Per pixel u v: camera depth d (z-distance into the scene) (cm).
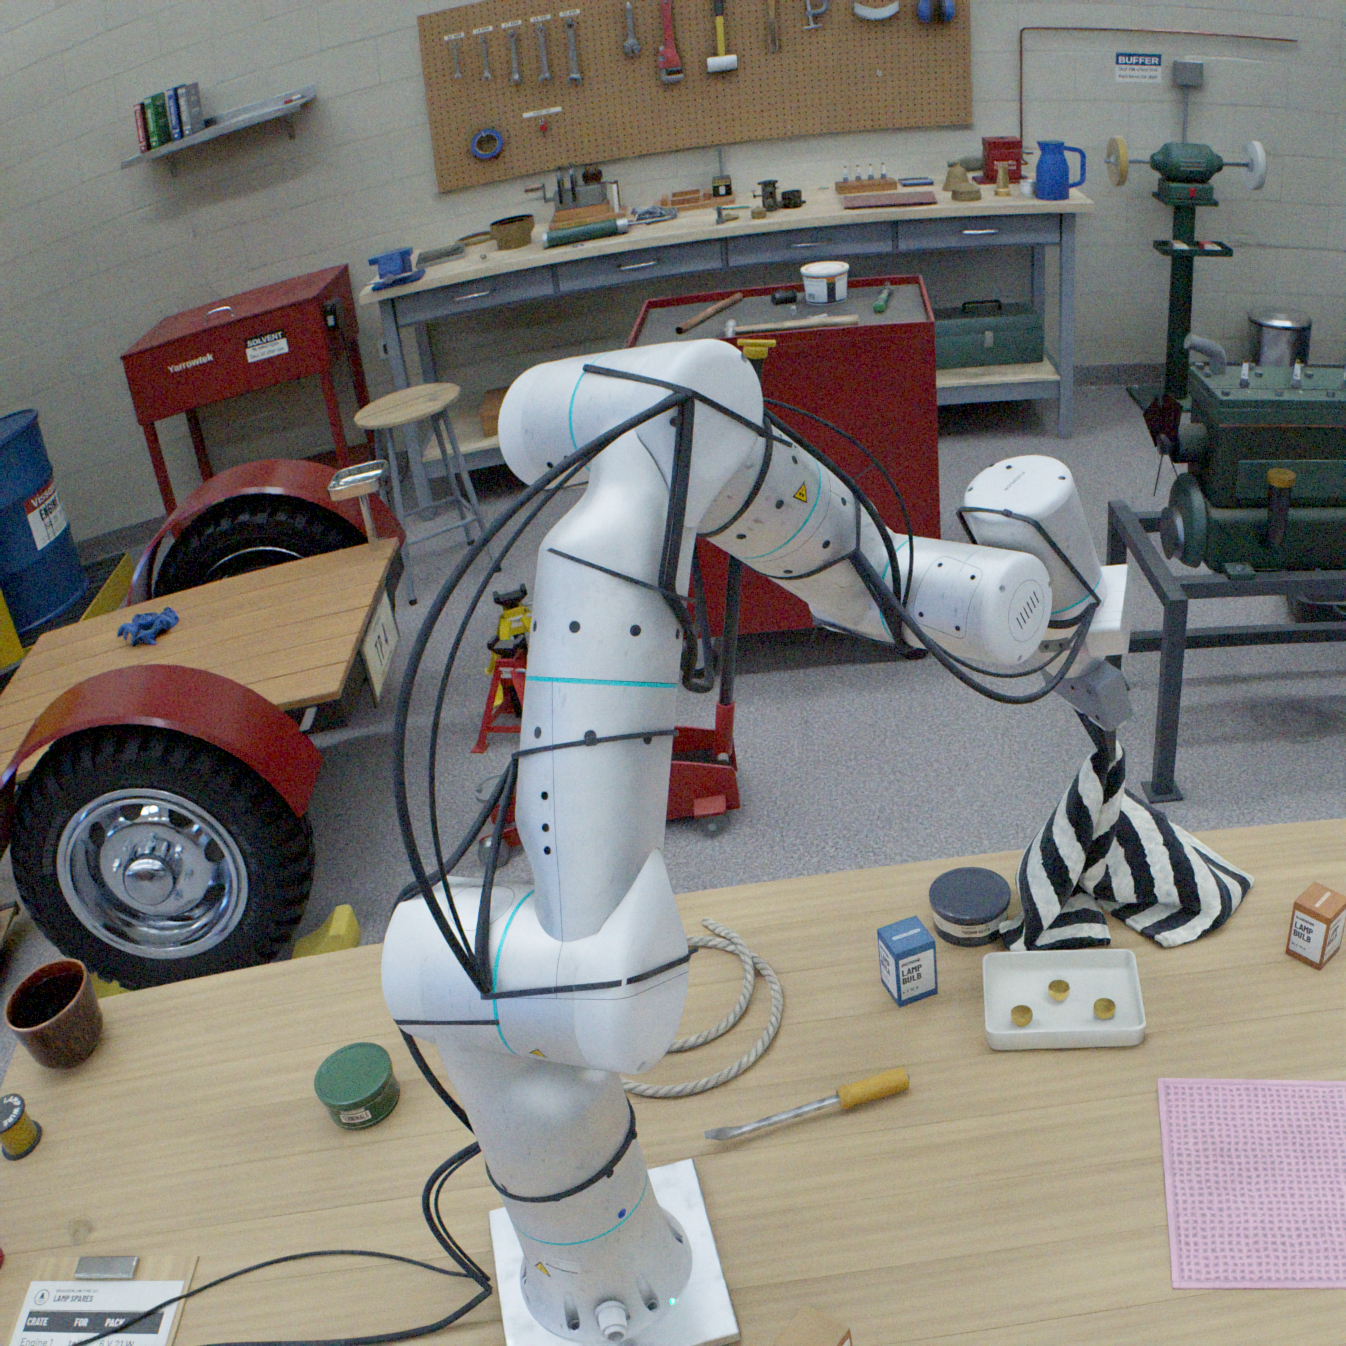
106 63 303.9
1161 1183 132.5
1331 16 386.2
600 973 89.5
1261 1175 132.6
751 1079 141.6
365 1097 134.7
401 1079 142.4
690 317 300.1
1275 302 480.7
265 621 282.8
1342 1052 143.4
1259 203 447.1
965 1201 131.4
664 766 90.9
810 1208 131.0
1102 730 140.1
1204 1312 123.1
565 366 84.7
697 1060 143.5
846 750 328.7
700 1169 134.1
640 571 83.8
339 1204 131.4
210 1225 129.6
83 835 246.5
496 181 392.5
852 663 355.8
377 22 331.2
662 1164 134.5
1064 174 383.7
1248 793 316.5
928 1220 130.0
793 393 291.5
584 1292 116.3
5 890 309.8
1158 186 426.1
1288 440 267.6
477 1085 98.4
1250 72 403.9
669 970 95.8
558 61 360.9
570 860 88.5
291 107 330.5
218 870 260.0
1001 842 304.4
